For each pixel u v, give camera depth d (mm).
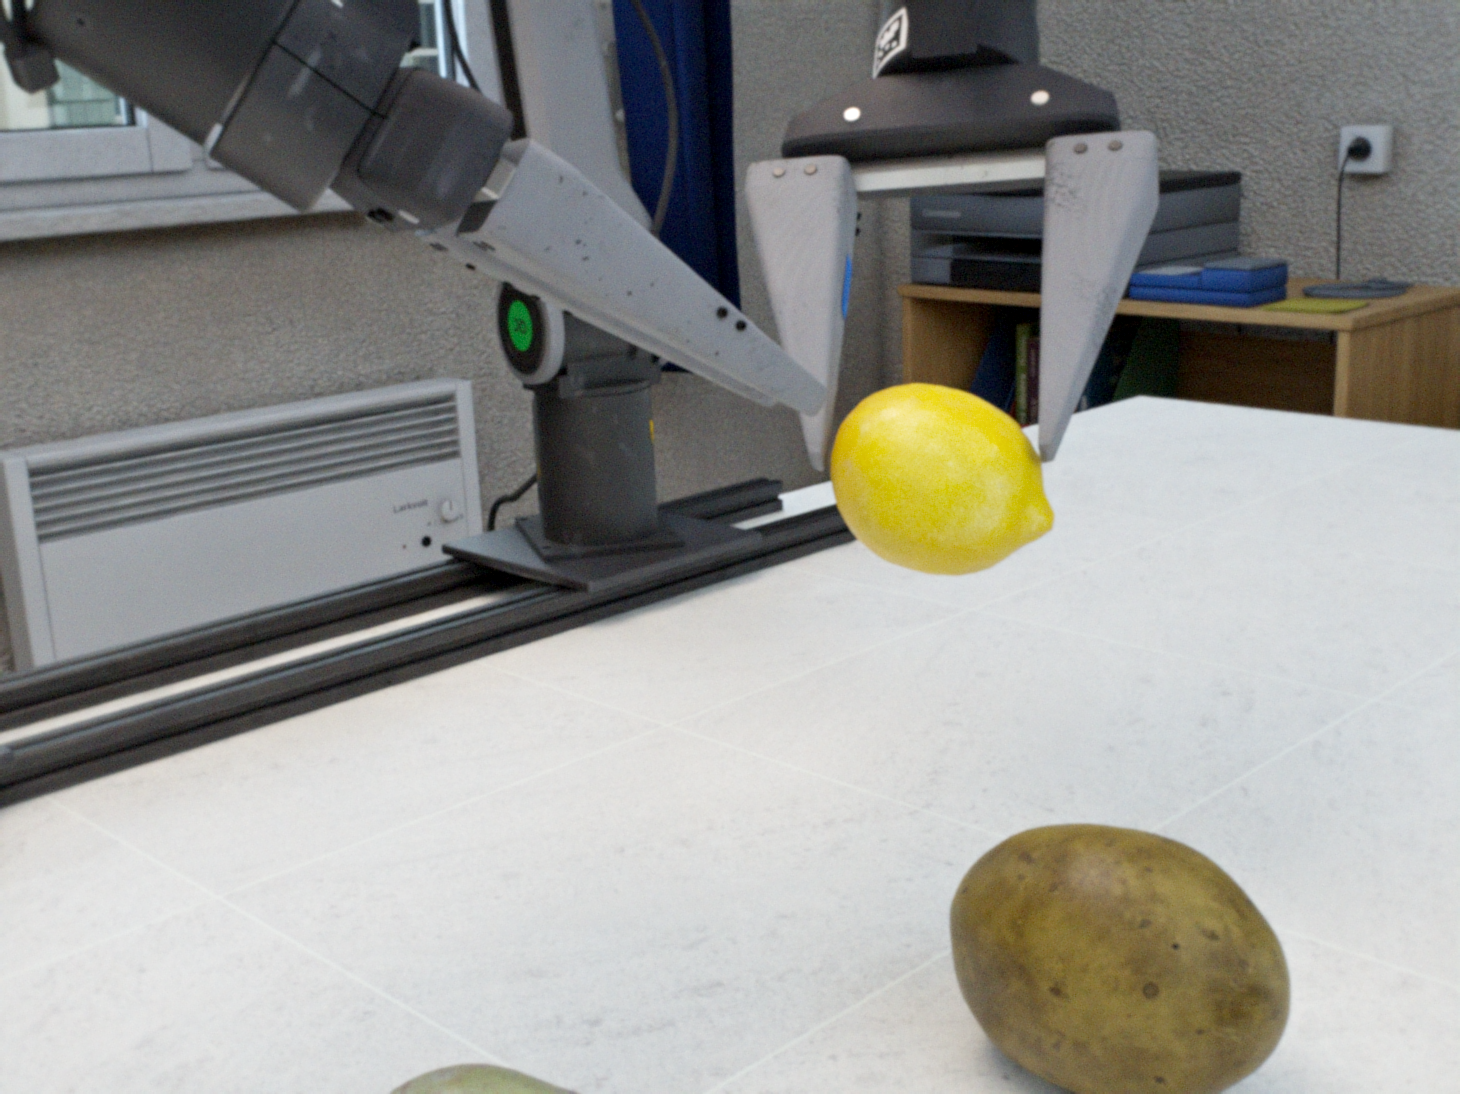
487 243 455
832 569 985
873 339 3523
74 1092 491
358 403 2605
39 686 786
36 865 640
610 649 860
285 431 2601
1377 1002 510
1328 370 2782
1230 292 2477
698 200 2703
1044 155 590
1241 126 2865
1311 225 2811
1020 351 2910
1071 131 586
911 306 2906
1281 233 2852
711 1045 502
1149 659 814
